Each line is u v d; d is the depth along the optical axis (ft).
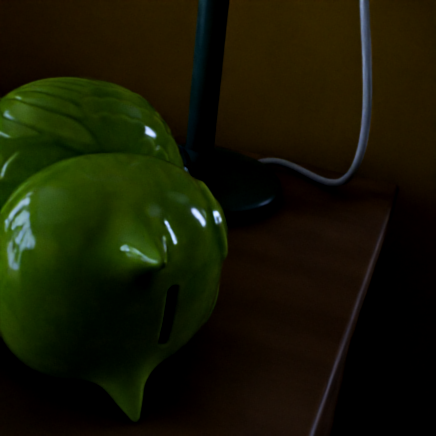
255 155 2.259
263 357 1.363
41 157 1.173
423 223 2.361
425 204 2.336
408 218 2.370
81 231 1.038
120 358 1.149
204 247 1.133
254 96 2.380
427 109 2.225
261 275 1.625
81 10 2.458
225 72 2.381
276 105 2.368
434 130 2.241
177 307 1.142
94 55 2.504
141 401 1.182
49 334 1.087
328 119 2.332
